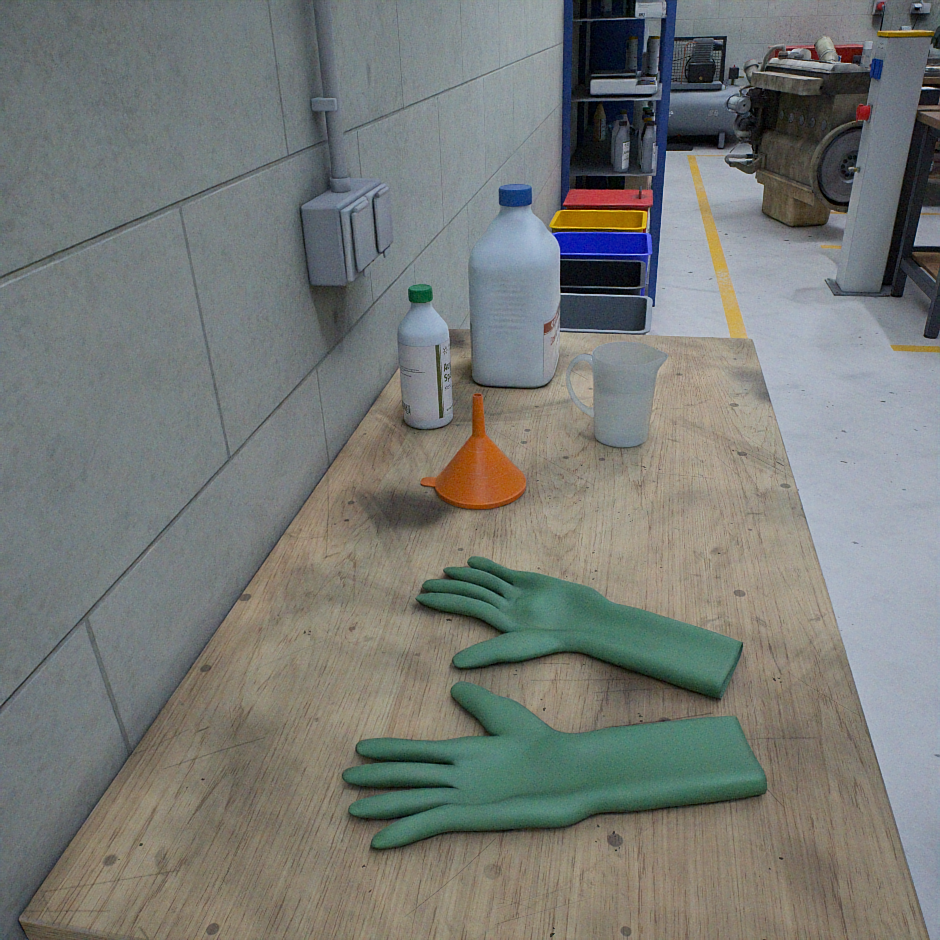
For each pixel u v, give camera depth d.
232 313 0.817
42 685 0.575
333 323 1.096
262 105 0.851
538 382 1.303
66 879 0.583
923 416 3.110
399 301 1.399
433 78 1.528
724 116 8.717
